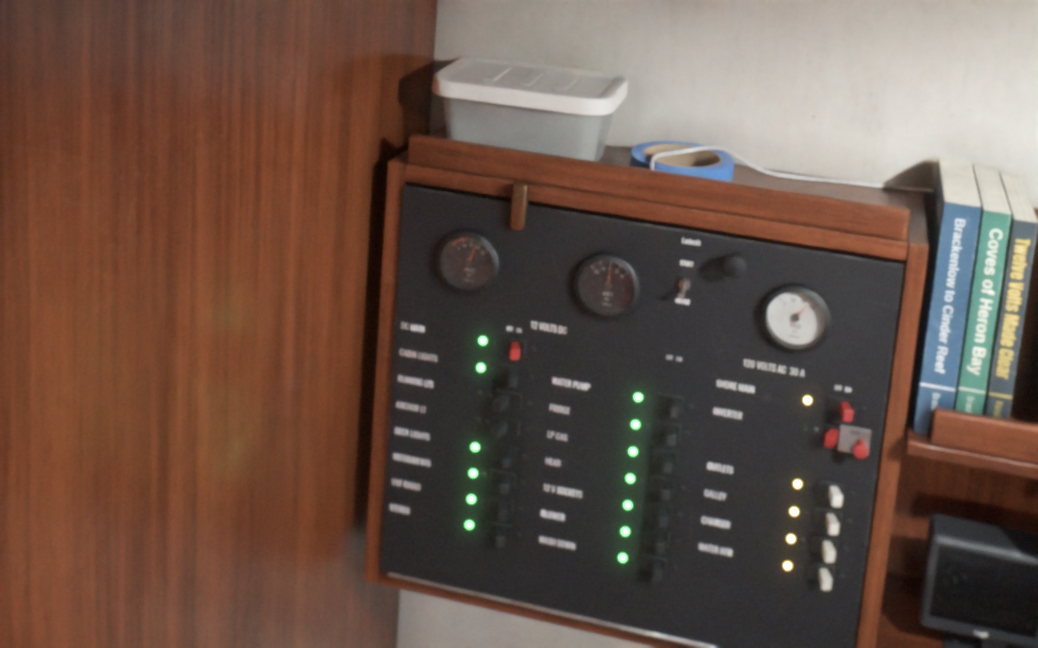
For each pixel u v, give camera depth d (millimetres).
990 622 1153
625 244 1137
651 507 1167
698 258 1124
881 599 1141
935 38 1224
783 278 1109
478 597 1222
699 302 1129
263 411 1037
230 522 1002
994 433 1072
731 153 1243
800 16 1250
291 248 1052
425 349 1197
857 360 1105
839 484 1123
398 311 1198
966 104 1226
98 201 773
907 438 1097
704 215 1123
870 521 1162
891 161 1251
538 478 1191
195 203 888
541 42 1314
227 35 904
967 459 1080
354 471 1258
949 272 1079
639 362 1151
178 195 864
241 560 1030
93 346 786
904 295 1093
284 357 1064
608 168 1137
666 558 1173
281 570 1111
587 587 1196
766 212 1110
